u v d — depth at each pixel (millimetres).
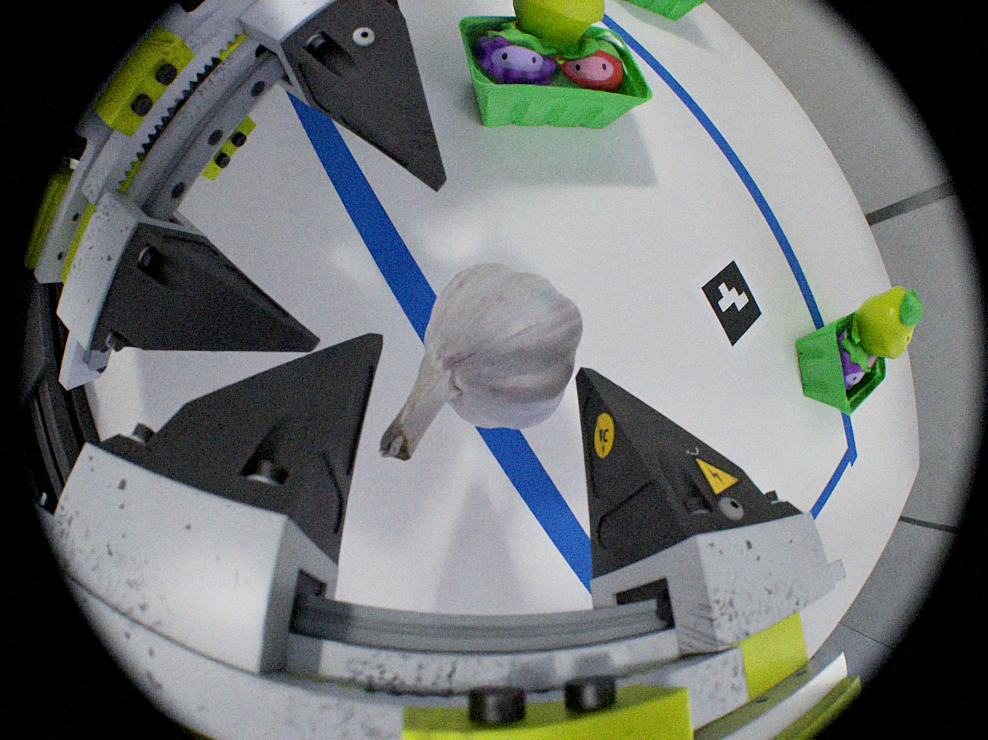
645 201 205
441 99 187
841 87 281
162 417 145
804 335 227
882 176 311
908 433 281
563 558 181
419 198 180
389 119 77
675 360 200
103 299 50
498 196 188
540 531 180
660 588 51
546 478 182
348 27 57
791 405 219
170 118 51
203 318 71
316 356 74
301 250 168
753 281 218
